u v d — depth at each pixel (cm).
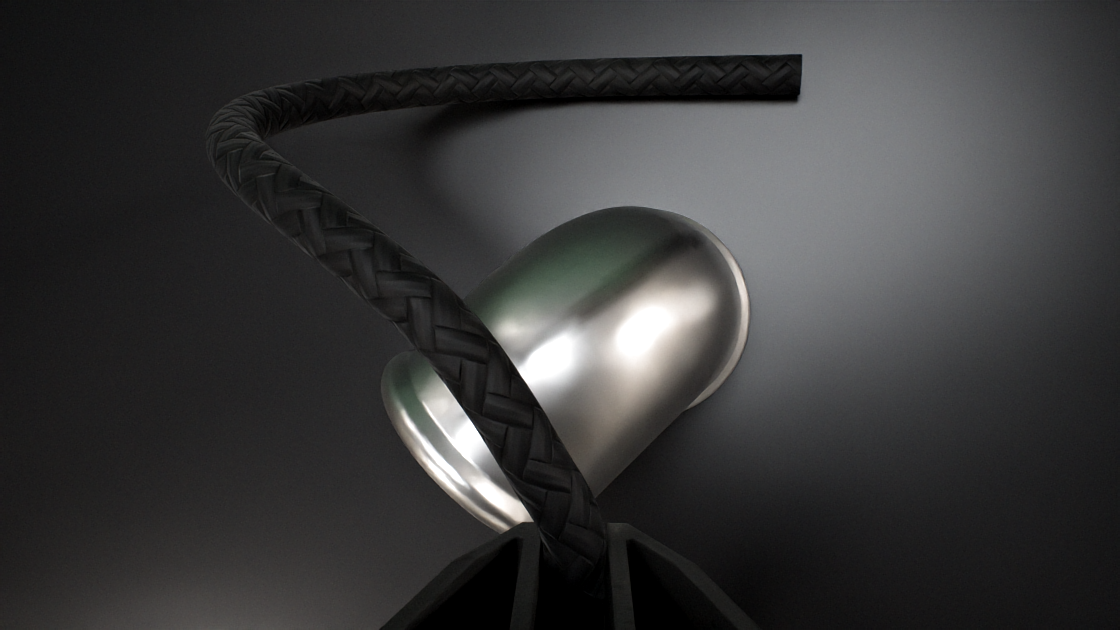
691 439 18.3
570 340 13.2
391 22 20.2
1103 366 16.4
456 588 10.2
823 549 17.6
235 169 11.4
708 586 10.0
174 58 21.6
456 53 19.7
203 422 21.3
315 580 20.4
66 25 22.5
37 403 22.5
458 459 13.2
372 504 20.1
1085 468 16.4
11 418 22.7
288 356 20.7
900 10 17.4
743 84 17.4
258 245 20.9
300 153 20.7
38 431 22.5
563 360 13.1
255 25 21.1
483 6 19.6
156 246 21.7
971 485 16.9
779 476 17.8
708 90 17.7
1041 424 16.6
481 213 19.5
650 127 18.6
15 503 22.7
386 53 20.2
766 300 18.0
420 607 9.8
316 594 20.4
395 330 20.0
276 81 20.9
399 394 13.9
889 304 17.4
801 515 17.7
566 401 13.1
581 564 10.4
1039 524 16.6
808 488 17.7
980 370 16.9
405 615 9.7
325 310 20.5
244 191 11.2
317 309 20.5
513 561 11.3
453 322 9.9
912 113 17.3
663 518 18.4
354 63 20.4
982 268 16.9
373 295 10.1
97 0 22.2
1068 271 16.6
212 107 21.3
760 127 18.0
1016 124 16.8
